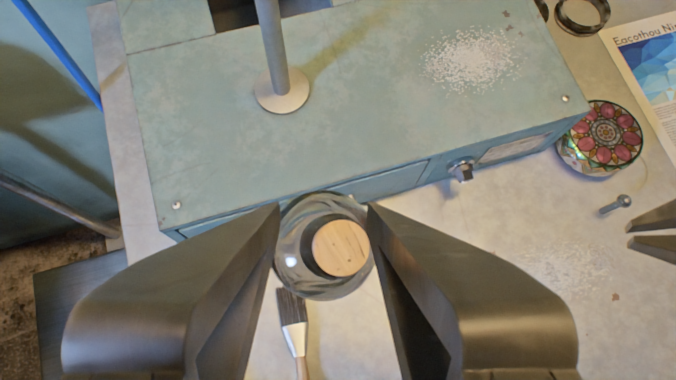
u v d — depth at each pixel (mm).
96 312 71
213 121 435
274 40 359
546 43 470
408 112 442
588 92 568
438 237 107
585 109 446
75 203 1176
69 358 69
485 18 479
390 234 114
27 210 1133
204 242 102
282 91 433
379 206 137
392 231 112
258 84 444
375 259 136
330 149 428
